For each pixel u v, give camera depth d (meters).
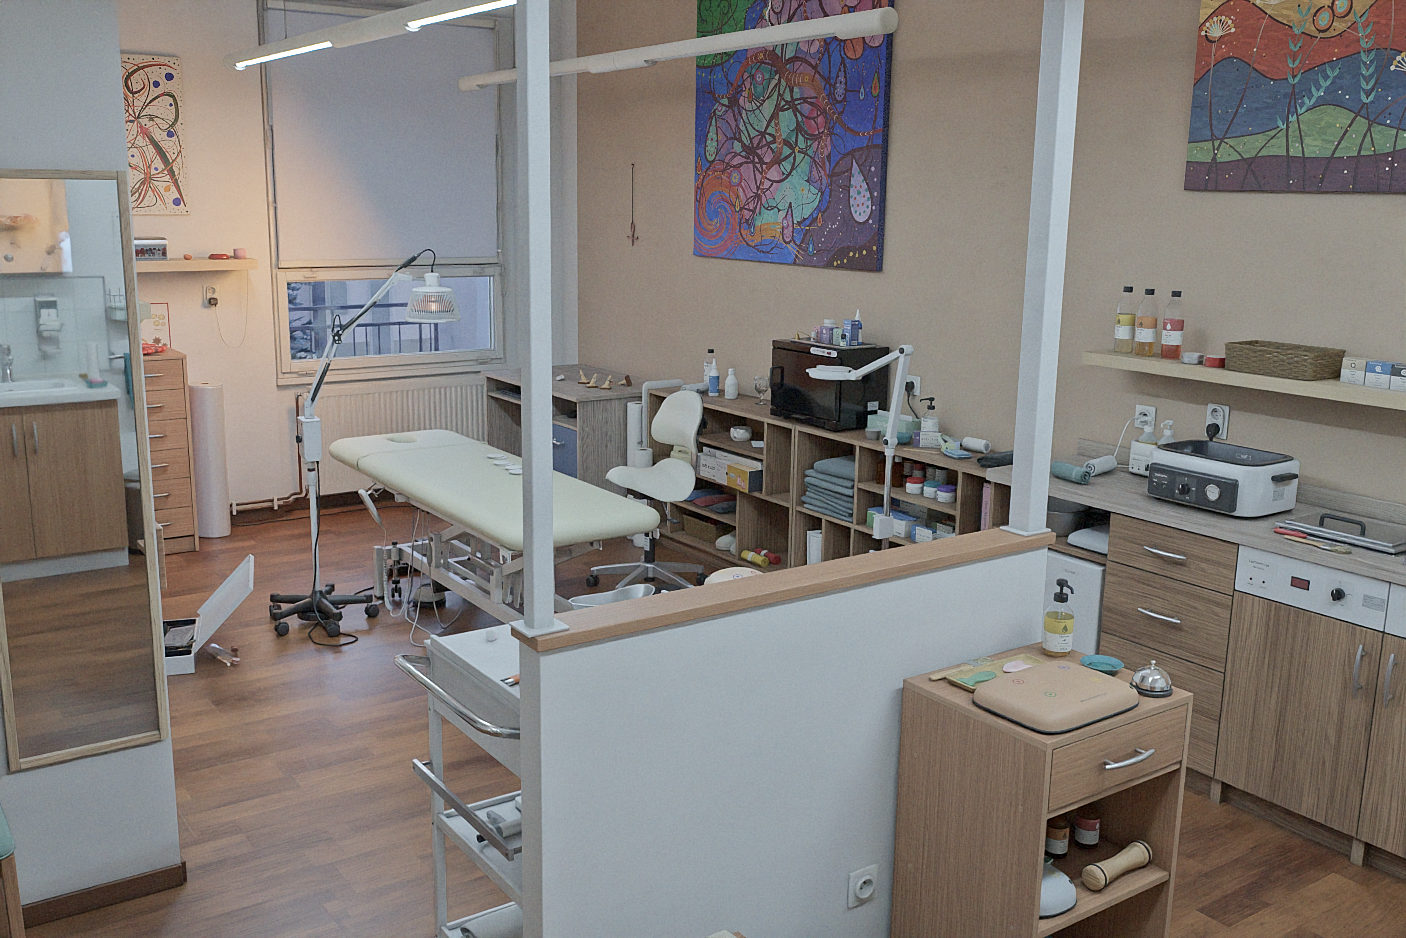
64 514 3.042
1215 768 3.896
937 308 5.310
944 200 5.214
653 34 6.782
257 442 6.946
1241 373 3.980
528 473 2.174
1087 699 2.508
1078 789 2.491
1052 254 2.787
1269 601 3.691
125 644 3.176
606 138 7.274
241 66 5.480
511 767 2.450
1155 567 3.995
